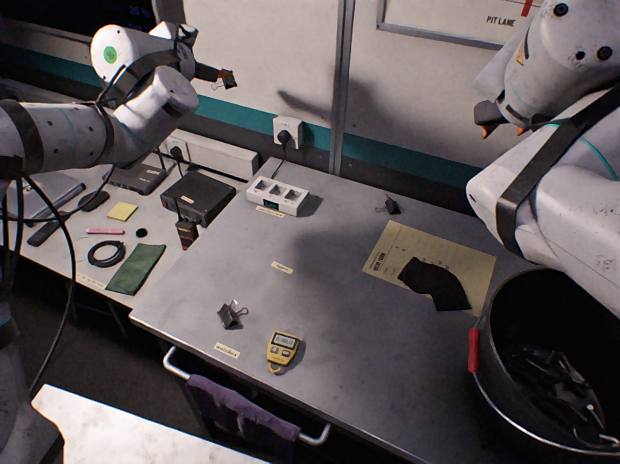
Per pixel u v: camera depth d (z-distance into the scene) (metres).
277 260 1.100
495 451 0.779
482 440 0.793
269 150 1.413
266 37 1.138
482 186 0.394
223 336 0.947
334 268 1.081
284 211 1.212
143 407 1.729
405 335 0.947
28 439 0.514
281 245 1.137
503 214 0.375
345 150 1.270
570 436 0.587
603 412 0.820
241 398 0.902
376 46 1.021
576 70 0.359
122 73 0.731
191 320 0.976
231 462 0.879
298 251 1.122
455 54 0.952
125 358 1.879
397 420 0.818
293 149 1.362
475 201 0.418
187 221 1.256
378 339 0.940
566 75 0.373
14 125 0.559
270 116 1.314
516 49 0.452
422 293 1.022
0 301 0.488
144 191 1.501
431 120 1.083
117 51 0.722
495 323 0.842
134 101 0.759
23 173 0.498
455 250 1.122
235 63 1.241
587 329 0.836
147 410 1.720
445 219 1.204
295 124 1.238
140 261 1.305
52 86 1.727
